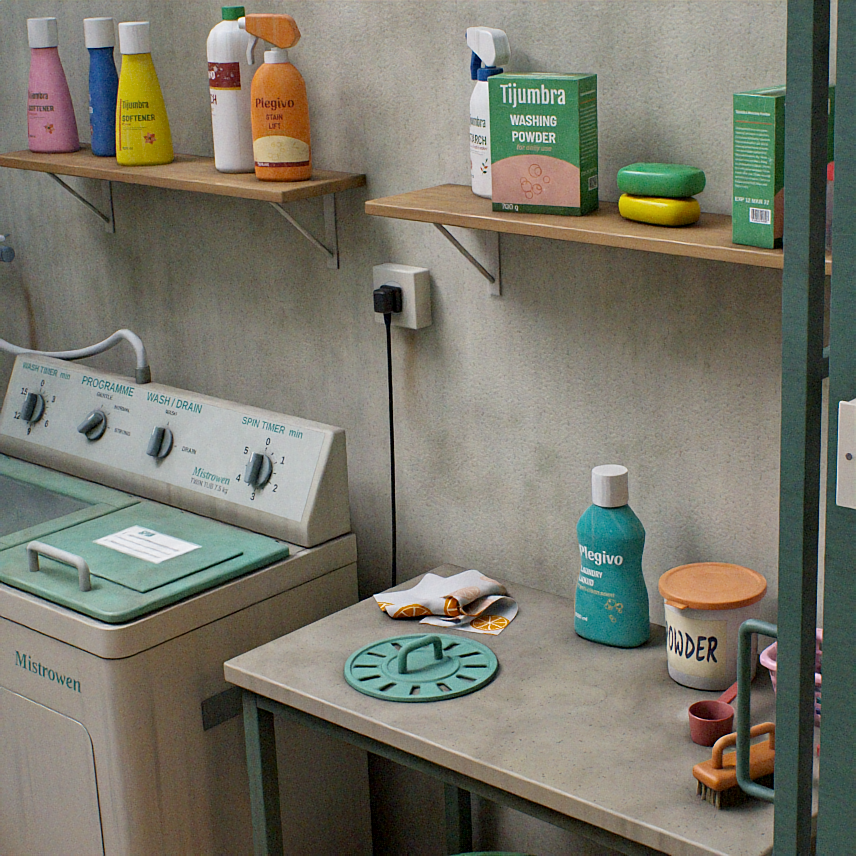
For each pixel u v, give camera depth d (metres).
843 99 1.390
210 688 2.564
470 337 2.591
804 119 1.417
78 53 3.039
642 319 2.375
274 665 2.388
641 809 1.988
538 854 2.760
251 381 2.944
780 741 1.584
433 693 2.278
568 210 2.270
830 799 1.563
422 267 2.621
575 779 2.059
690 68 2.230
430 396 2.675
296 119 2.574
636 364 2.400
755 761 1.999
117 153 2.811
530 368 2.528
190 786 2.567
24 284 3.312
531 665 2.356
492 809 2.805
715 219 2.213
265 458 2.732
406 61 2.544
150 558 2.597
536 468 2.567
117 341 3.021
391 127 2.595
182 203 2.951
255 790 2.451
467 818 2.787
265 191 2.554
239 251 2.885
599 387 2.453
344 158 2.674
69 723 2.535
